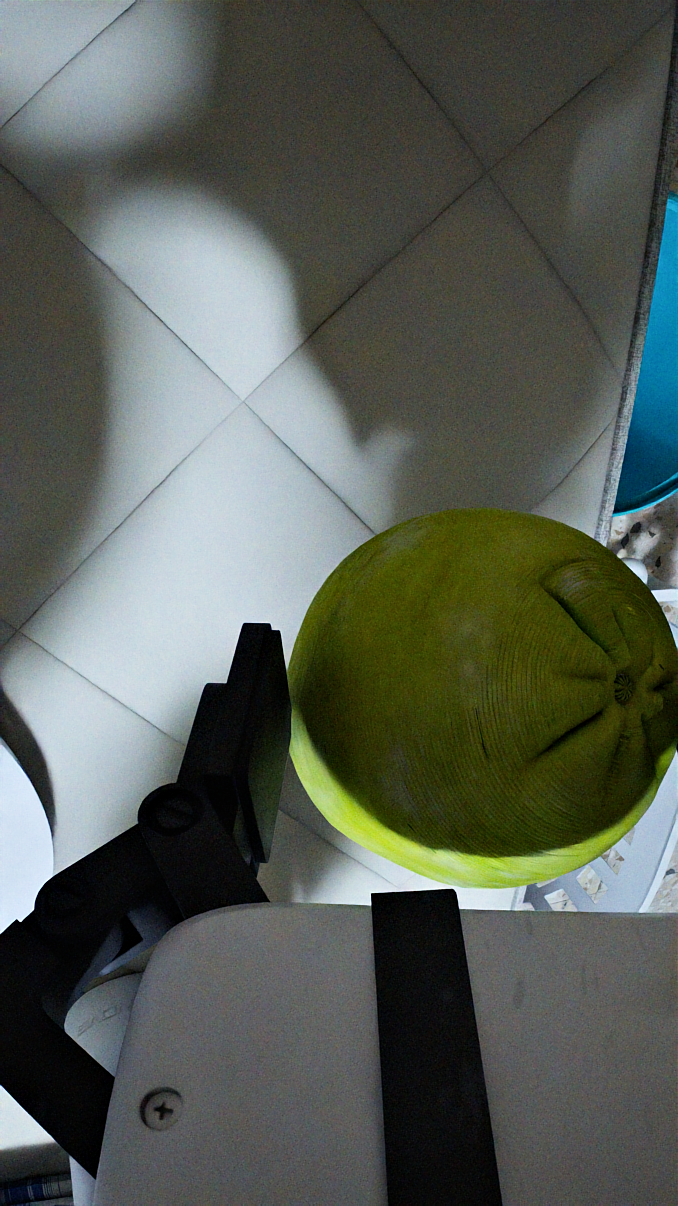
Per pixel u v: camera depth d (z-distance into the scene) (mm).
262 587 320
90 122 232
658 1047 91
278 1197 81
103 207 244
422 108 257
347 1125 86
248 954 106
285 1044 95
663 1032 92
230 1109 89
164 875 124
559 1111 86
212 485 296
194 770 147
